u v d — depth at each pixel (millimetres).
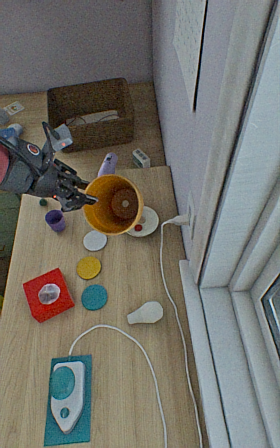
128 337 892
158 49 1320
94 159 1445
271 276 640
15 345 903
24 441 780
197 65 594
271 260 632
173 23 871
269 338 689
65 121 1585
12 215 1591
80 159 1451
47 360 875
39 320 914
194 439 758
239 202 514
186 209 920
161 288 964
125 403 806
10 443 781
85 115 1576
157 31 1299
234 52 362
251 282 745
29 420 802
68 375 763
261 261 653
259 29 310
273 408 651
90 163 1433
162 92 1308
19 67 1645
